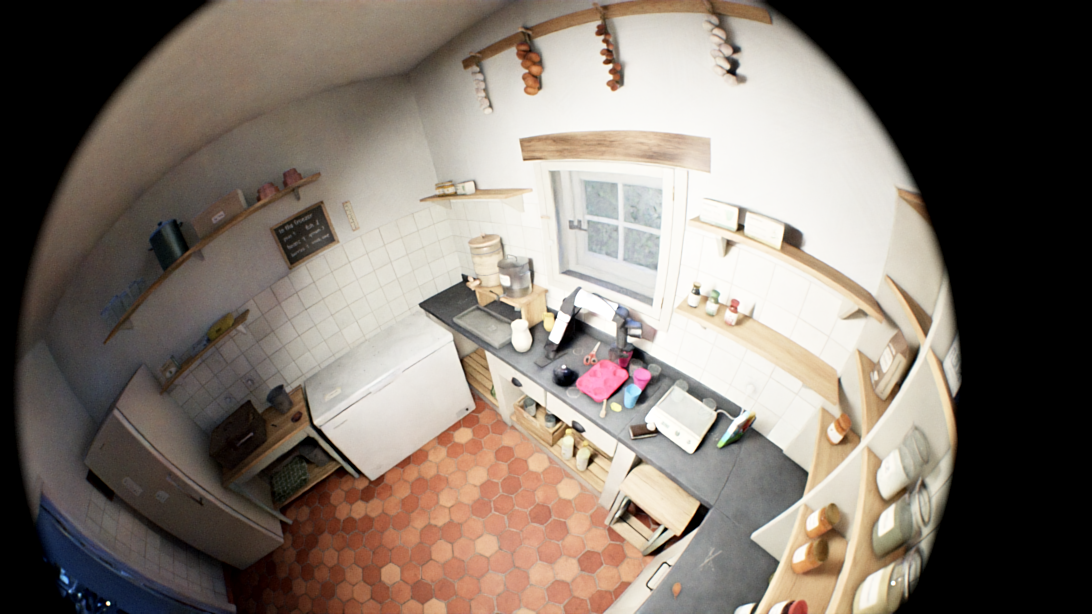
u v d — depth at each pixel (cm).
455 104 124.0
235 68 30.2
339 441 180.8
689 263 91.1
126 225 57.0
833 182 22.8
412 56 96.4
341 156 141.1
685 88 44.0
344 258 183.7
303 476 202.6
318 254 170.3
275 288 161.2
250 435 151.7
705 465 94.1
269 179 119.9
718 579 62.7
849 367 43.3
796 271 53.3
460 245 227.0
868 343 32.8
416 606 146.9
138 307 89.8
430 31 68.7
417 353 188.9
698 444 101.5
